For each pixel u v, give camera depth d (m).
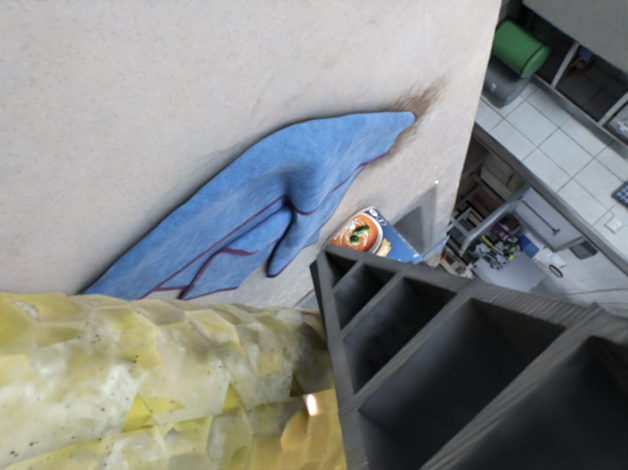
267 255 0.346
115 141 0.162
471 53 0.327
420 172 0.500
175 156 0.193
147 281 0.256
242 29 0.162
